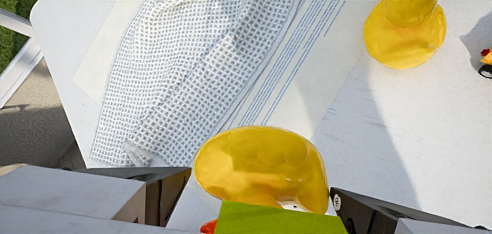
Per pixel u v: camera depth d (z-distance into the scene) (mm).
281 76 315
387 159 250
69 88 496
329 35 301
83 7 537
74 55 513
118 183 78
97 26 501
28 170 79
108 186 76
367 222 97
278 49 325
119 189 75
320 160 144
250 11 332
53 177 77
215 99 344
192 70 373
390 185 245
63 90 503
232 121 331
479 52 238
